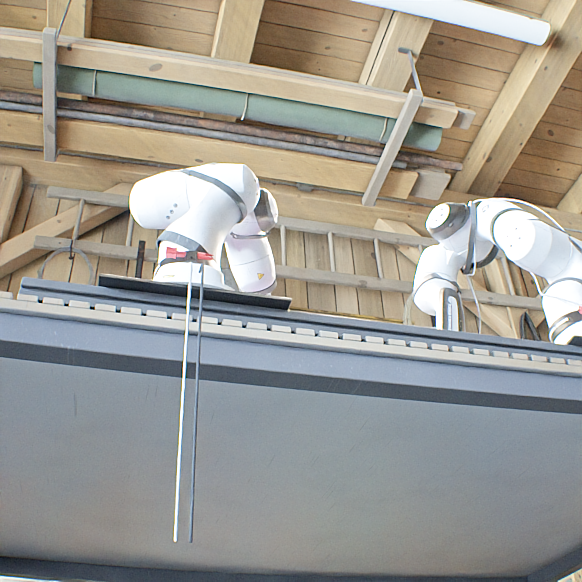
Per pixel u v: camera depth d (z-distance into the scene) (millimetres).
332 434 1315
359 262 4231
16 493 1516
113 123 3575
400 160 3811
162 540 1784
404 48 3674
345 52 3965
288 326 1092
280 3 3705
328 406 1226
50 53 3122
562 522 1815
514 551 2003
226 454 1370
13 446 1323
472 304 4151
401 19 3537
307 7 3731
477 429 1325
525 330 4025
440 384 1097
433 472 1482
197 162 3767
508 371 1148
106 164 3956
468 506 1664
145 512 1616
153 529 1713
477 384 1115
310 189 4181
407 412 1256
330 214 4296
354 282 3873
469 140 4517
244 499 1564
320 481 1494
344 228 4110
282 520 1683
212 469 1426
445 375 1110
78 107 3442
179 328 1025
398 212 4300
